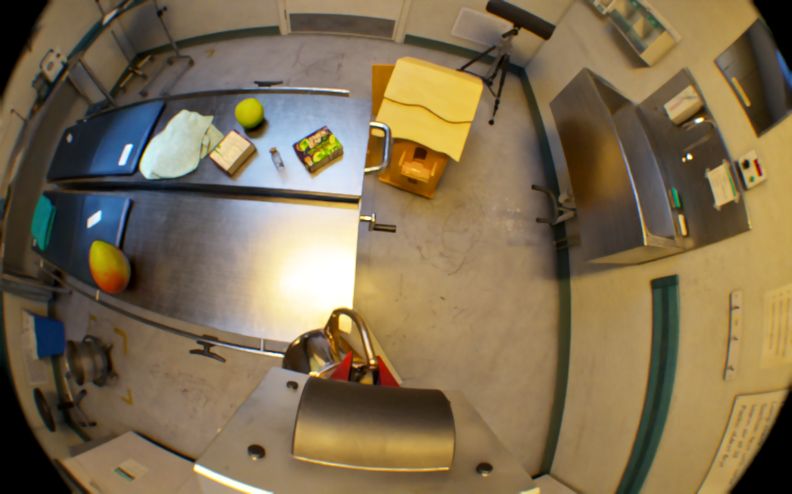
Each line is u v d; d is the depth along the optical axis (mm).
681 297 637
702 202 549
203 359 1002
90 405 545
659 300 748
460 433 88
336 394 79
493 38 1704
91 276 307
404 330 1266
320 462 59
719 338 375
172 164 433
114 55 948
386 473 60
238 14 1361
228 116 511
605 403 897
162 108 475
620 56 906
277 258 456
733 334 300
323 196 557
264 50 1596
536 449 1171
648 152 767
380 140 1125
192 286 402
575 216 1434
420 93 964
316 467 56
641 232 580
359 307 1256
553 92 1605
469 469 63
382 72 1238
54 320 544
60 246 275
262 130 518
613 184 705
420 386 1198
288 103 549
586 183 844
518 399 1259
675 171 692
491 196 1579
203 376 974
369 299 1276
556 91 1569
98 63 781
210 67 1469
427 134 1009
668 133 702
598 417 901
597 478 671
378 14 1576
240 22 1448
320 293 455
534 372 1323
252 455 51
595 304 1182
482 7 1430
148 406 790
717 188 461
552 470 1026
